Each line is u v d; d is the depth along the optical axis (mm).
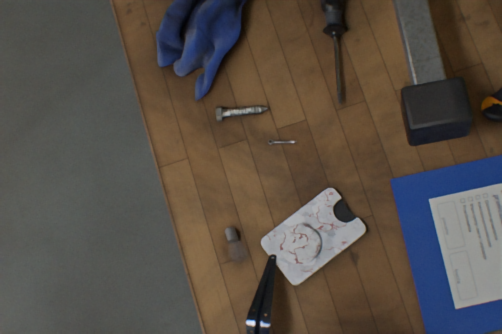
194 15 1393
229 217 1323
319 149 1336
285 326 1271
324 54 1376
